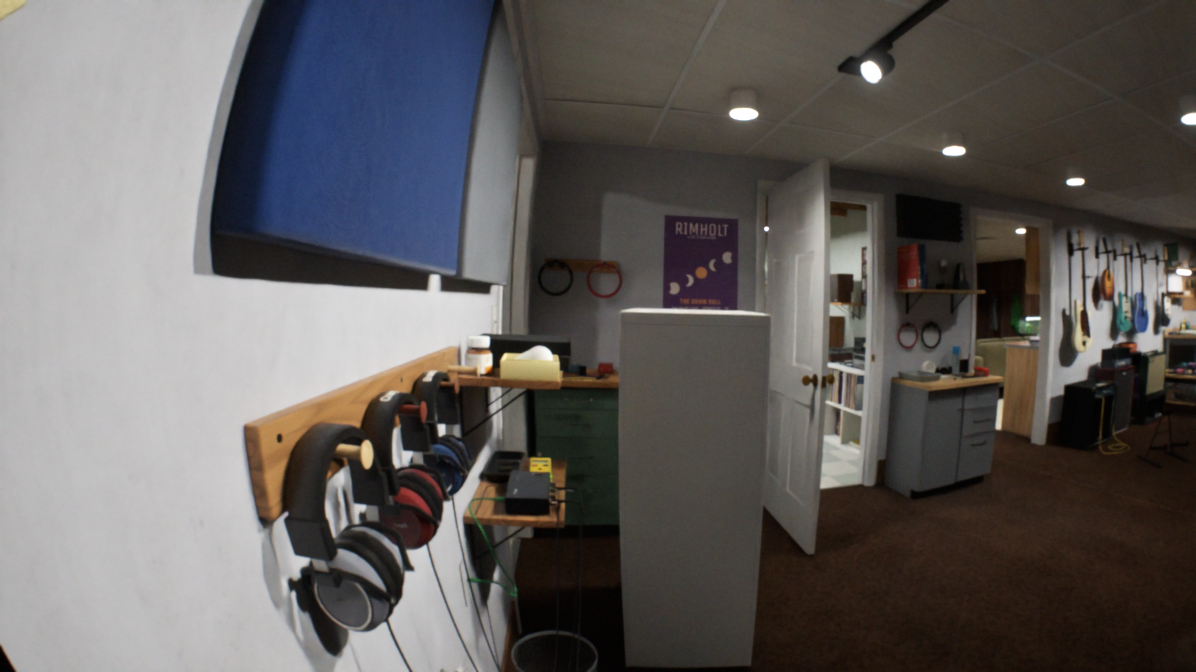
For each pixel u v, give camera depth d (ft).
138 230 0.488
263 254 0.971
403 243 1.748
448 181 2.354
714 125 8.651
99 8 0.264
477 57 2.627
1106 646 3.376
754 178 10.460
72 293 0.309
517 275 7.902
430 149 1.987
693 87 7.036
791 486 8.377
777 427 9.289
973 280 11.741
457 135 2.436
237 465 0.772
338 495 1.311
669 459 4.633
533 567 6.563
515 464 4.400
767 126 8.601
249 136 0.762
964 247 11.789
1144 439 10.740
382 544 1.167
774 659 4.619
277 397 1.016
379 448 1.451
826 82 6.636
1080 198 11.826
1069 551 5.997
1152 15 3.417
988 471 9.966
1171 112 5.440
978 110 6.988
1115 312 13.642
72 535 0.194
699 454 4.656
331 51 0.967
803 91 7.008
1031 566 5.875
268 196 0.796
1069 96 5.867
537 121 8.121
